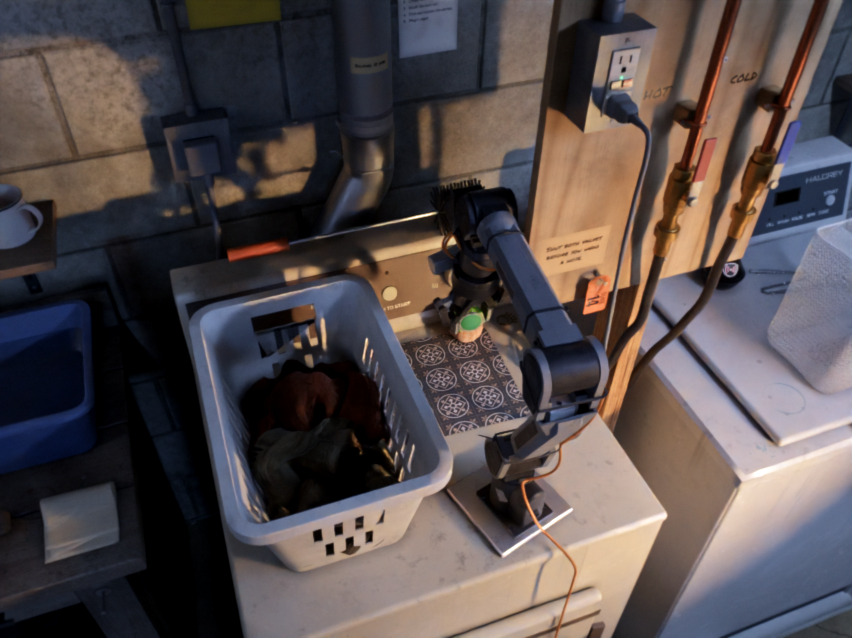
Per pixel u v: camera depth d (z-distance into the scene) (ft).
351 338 4.310
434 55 4.772
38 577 3.802
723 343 4.662
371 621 3.501
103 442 4.434
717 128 3.232
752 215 3.446
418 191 5.453
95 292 4.939
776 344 4.577
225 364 4.107
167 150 4.583
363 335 4.144
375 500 3.094
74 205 4.614
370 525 3.422
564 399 2.950
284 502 3.638
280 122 4.741
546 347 2.753
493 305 4.000
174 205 4.853
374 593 3.550
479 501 3.880
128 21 4.015
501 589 3.799
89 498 4.071
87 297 4.938
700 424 4.298
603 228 3.408
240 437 3.769
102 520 4.027
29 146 4.280
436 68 4.840
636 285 3.910
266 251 4.323
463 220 3.329
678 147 3.228
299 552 3.389
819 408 4.273
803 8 2.951
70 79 4.116
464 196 3.267
